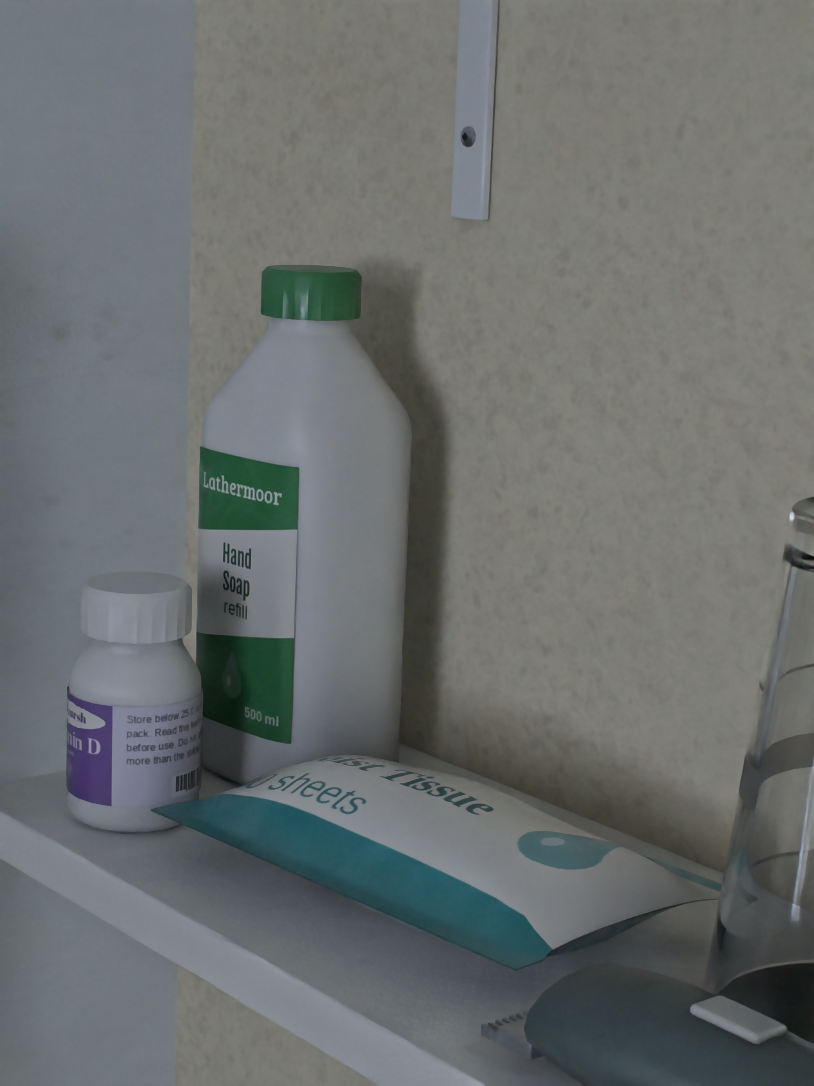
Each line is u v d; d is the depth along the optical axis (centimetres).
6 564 92.1
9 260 89.5
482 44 78.2
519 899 62.9
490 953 61.2
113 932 99.2
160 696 73.6
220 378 94.2
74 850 73.0
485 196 79.1
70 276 91.5
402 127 82.9
